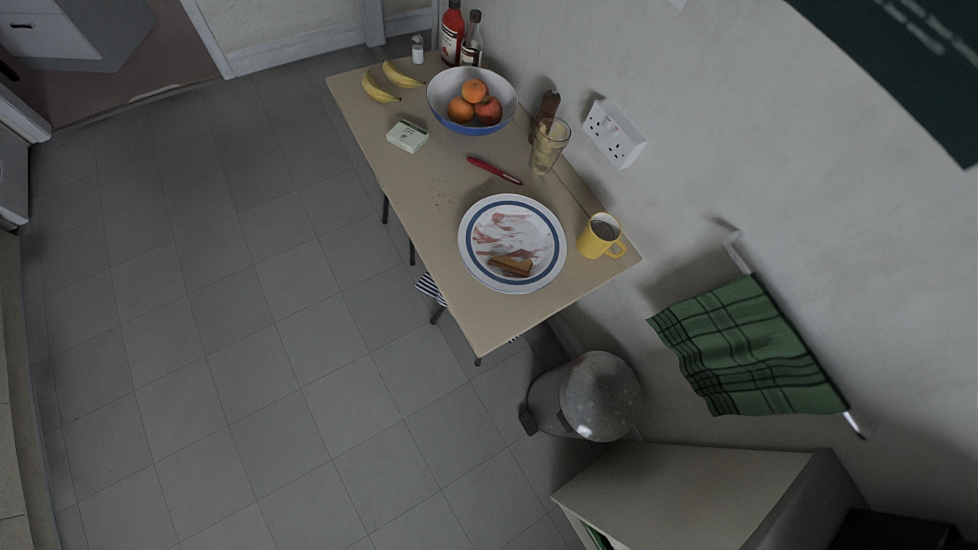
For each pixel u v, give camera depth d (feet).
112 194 4.728
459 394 4.550
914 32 1.008
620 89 2.316
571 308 4.422
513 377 4.757
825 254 1.629
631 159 2.470
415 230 2.642
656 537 2.293
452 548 3.818
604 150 2.558
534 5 2.601
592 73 2.457
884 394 1.600
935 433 1.432
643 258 2.895
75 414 3.563
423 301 4.963
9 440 2.910
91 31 5.014
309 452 3.960
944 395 1.352
